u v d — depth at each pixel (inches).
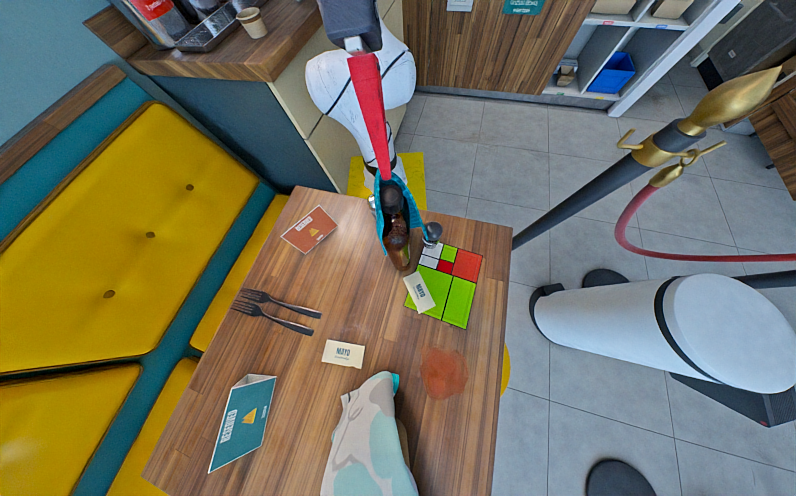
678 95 59.28
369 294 14.41
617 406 32.61
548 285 38.43
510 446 31.83
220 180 24.42
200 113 22.51
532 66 52.96
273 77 15.78
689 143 10.25
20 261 13.08
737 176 47.17
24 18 12.66
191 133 20.88
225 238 28.47
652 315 19.05
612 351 24.41
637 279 40.02
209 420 12.12
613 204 46.85
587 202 16.46
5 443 13.52
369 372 12.52
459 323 13.17
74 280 15.43
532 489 29.65
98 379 17.64
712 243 41.51
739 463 28.51
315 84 13.56
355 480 7.07
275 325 14.07
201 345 24.63
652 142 11.26
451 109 64.05
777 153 42.26
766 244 40.48
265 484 10.76
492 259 14.70
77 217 15.08
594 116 58.28
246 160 30.48
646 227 44.05
